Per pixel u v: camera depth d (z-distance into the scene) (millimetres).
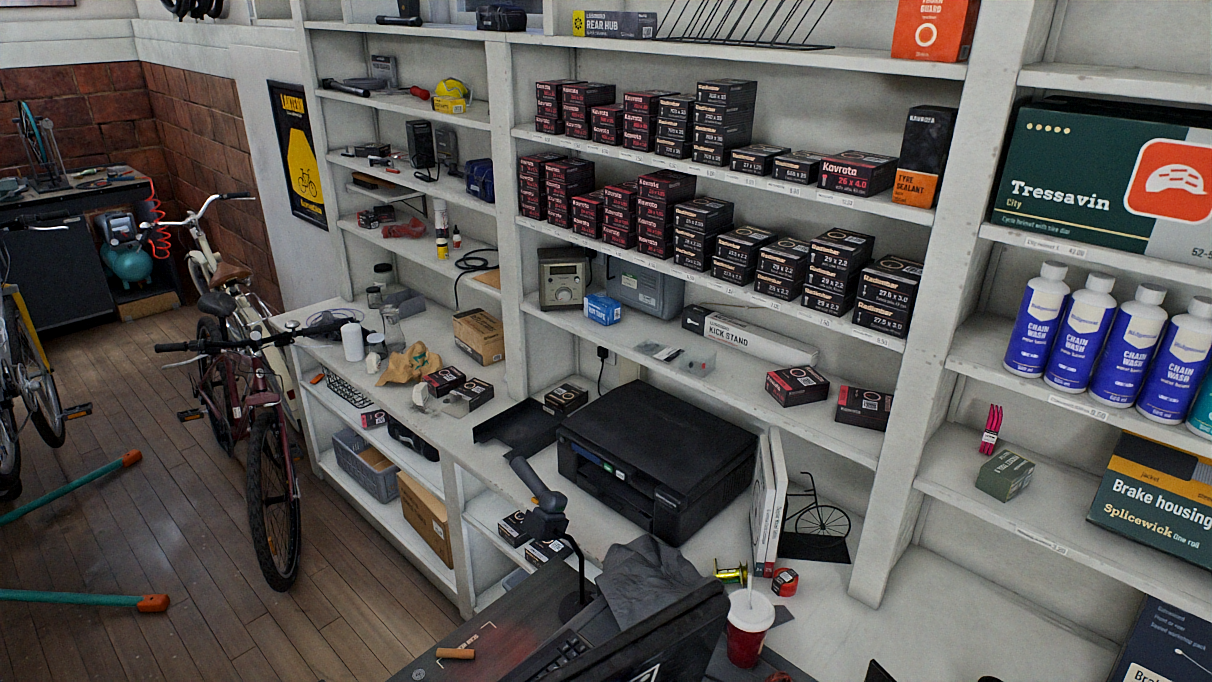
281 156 3375
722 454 1680
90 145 4596
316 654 2258
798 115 1522
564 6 1607
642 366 2108
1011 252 1307
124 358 4074
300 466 3169
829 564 1595
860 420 1462
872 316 1277
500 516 2128
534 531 1368
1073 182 991
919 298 1187
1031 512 1225
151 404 3621
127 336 4338
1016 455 1297
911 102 1347
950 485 1294
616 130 1585
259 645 2284
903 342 1241
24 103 3999
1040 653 1374
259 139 3556
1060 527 1190
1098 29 1104
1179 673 1192
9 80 4175
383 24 2128
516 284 2014
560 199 1796
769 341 1709
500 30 1776
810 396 1546
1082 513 1223
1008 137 1151
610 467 1686
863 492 1723
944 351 1186
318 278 3589
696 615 961
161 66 4351
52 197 4012
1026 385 1111
